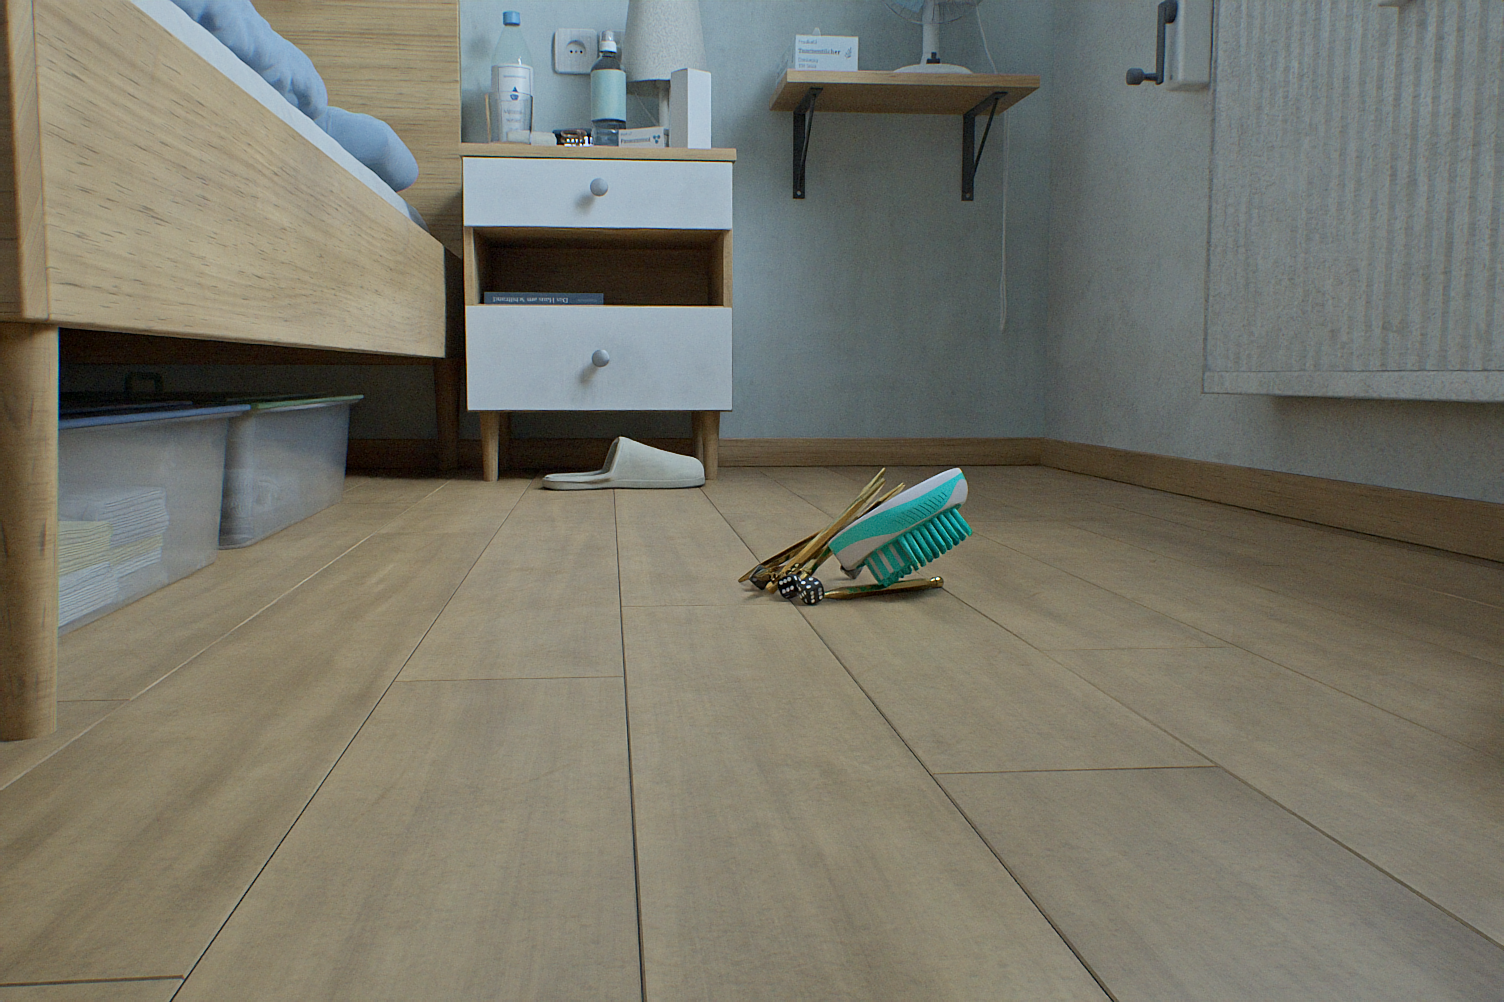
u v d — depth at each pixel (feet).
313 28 8.363
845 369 9.040
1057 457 8.833
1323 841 1.810
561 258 8.721
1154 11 7.339
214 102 3.157
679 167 7.526
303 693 2.626
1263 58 5.523
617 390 7.604
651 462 7.243
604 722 2.410
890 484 7.603
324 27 8.369
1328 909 1.580
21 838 1.812
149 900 1.599
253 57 5.391
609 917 1.549
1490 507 4.522
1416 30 4.467
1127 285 7.735
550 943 1.478
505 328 7.511
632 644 3.103
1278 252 5.388
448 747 2.249
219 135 3.194
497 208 7.447
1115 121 7.903
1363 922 1.544
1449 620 3.437
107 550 3.580
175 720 2.422
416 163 8.498
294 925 1.527
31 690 2.293
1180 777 2.092
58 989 1.372
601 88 7.938
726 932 1.508
